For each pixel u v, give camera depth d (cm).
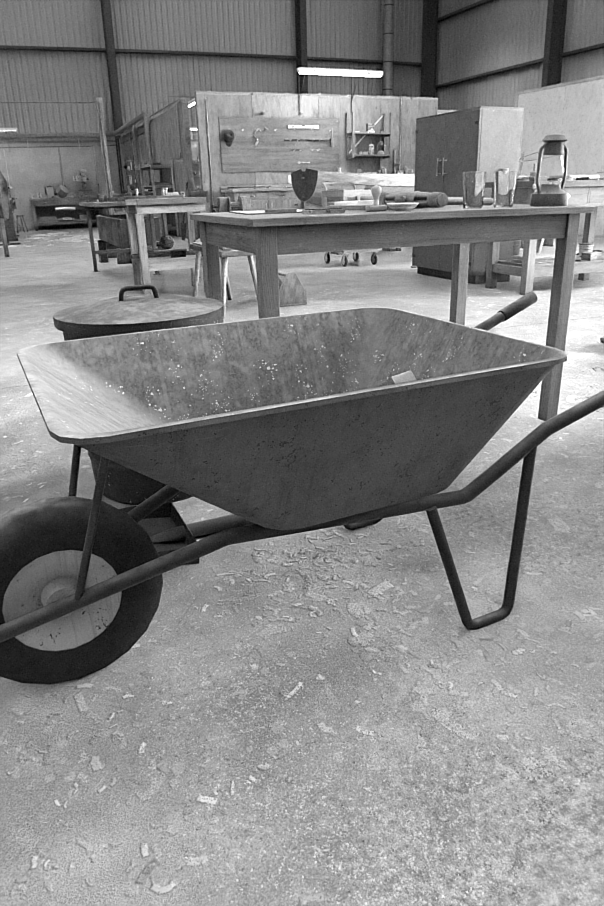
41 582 112.2
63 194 1874.5
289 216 182.8
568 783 96.7
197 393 140.9
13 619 108.2
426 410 103.1
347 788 97.3
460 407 106.5
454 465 118.1
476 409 108.8
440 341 139.8
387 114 1189.5
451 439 111.8
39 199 1828.7
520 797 94.8
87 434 79.4
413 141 1225.7
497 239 211.4
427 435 107.9
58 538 108.6
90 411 108.5
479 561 155.7
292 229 184.7
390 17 2037.6
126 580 109.6
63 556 111.2
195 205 558.1
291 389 149.7
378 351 156.0
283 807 94.6
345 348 156.1
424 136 615.1
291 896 82.2
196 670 122.7
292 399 149.6
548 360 107.8
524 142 1209.7
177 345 139.8
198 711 112.9
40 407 90.1
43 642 114.5
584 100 1067.5
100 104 992.6
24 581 109.8
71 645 116.9
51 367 125.4
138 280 607.3
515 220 211.6
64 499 110.4
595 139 1061.5
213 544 110.5
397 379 111.2
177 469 88.2
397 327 153.4
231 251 444.1
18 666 112.5
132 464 85.6
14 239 1435.4
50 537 107.9
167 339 139.1
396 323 154.1
